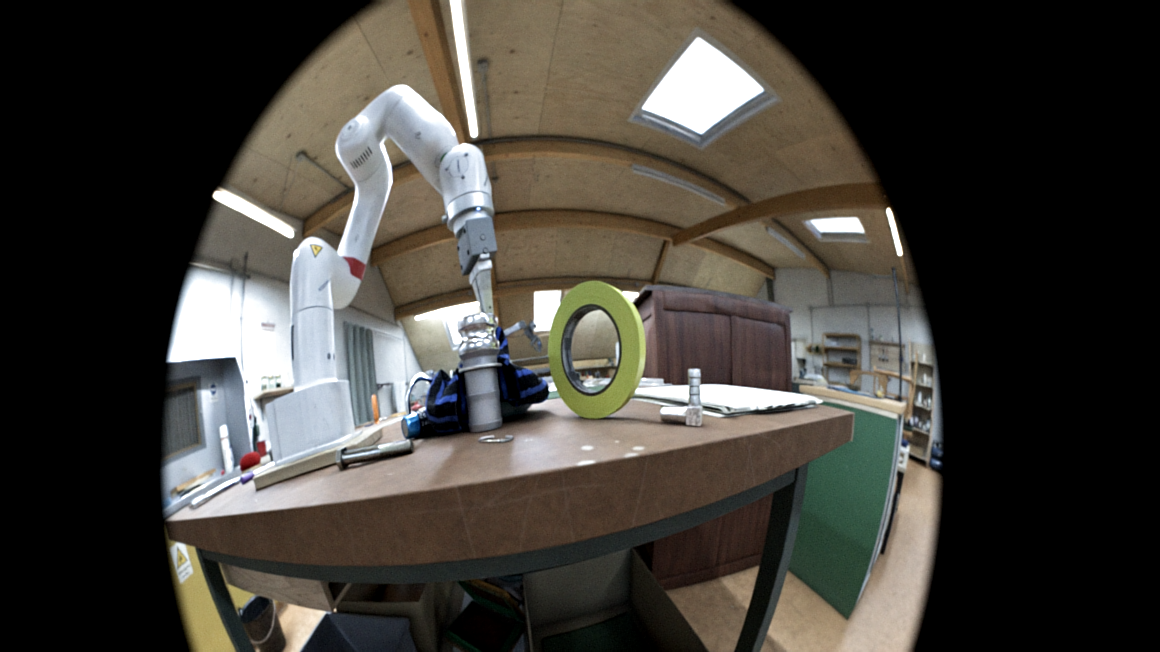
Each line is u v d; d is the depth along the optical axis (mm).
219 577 175
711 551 1159
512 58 799
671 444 156
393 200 2093
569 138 1767
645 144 1731
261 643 554
